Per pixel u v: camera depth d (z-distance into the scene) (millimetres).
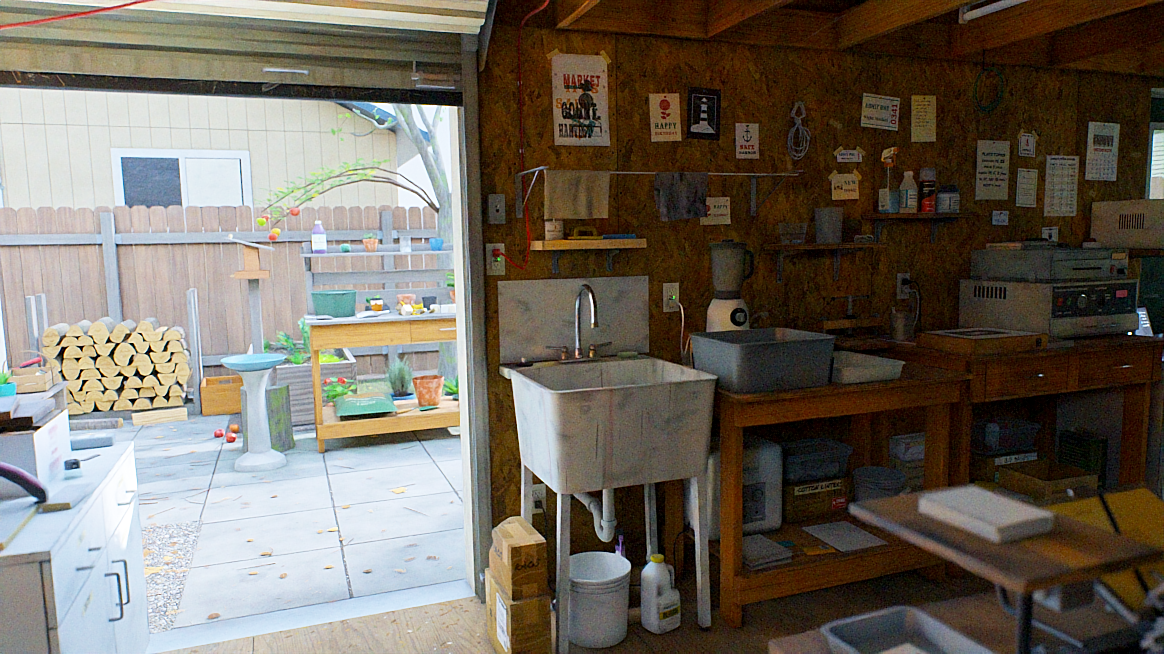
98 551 1937
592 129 2939
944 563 2999
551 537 3049
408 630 2718
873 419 3422
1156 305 4280
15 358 6812
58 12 2284
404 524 3751
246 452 5094
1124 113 3919
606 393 2412
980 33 3296
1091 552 1047
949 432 2941
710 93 3098
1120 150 3935
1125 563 1025
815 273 3361
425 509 3957
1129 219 3682
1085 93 3812
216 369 7386
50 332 5906
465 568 3228
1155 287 4263
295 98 2524
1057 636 1308
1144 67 3854
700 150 3110
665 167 3063
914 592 2930
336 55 2557
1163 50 3767
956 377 2836
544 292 2935
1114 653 1266
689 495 3030
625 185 3012
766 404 2595
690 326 3173
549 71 2862
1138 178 4000
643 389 2456
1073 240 3882
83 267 6923
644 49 2984
